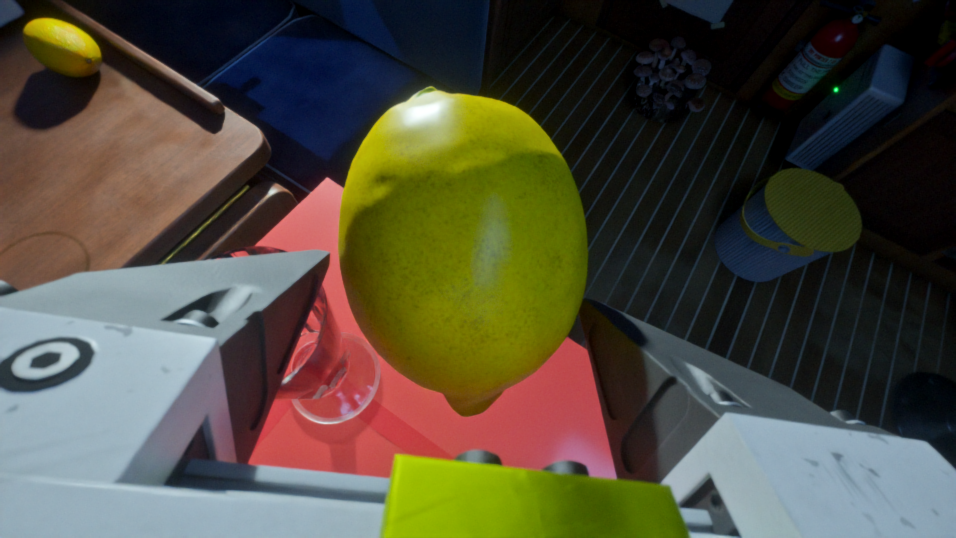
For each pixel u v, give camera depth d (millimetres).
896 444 72
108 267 408
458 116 102
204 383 55
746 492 62
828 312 1264
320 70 927
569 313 111
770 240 1100
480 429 347
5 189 433
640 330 110
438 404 353
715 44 1493
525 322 100
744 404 78
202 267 86
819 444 68
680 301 1241
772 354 1196
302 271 97
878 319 1267
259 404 83
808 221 1083
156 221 432
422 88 928
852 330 1245
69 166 450
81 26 518
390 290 99
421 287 96
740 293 1267
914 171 1118
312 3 941
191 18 961
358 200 103
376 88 918
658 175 1427
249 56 928
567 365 374
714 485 70
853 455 68
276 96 887
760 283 1287
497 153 98
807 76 1309
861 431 77
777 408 79
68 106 481
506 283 96
